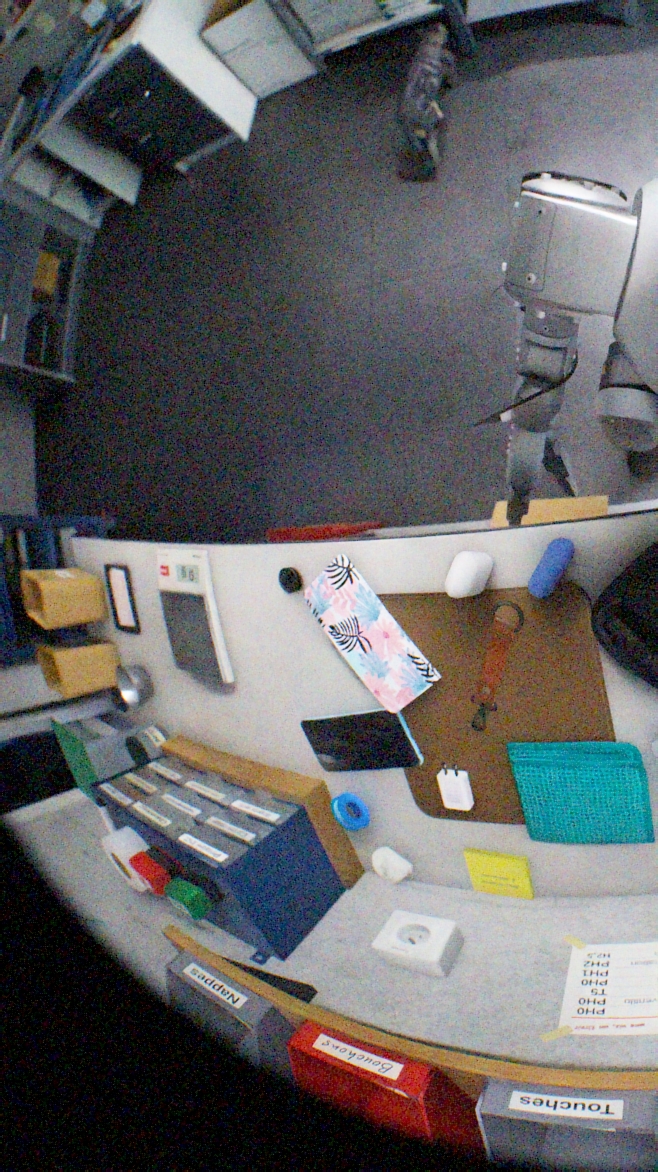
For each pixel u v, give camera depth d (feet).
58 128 3.096
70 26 2.539
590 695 1.594
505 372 4.712
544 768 1.521
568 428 4.634
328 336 4.789
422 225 4.944
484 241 4.903
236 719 1.553
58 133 3.126
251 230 5.007
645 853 1.498
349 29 4.992
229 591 1.649
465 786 1.481
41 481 4.423
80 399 4.740
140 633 1.596
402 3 4.776
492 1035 0.617
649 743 1.578
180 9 3.260
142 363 4.795
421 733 1.564
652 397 2.348
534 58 5.242
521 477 2.076
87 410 4.712
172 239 5.049
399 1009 0.638
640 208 1.022
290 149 5.162
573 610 1.640
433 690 1.593
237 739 1.535
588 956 1.088
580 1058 0.557
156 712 1.525
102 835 0.706
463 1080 0.282
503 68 5.230
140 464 4.596
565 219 0.995
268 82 5.101
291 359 4.760
